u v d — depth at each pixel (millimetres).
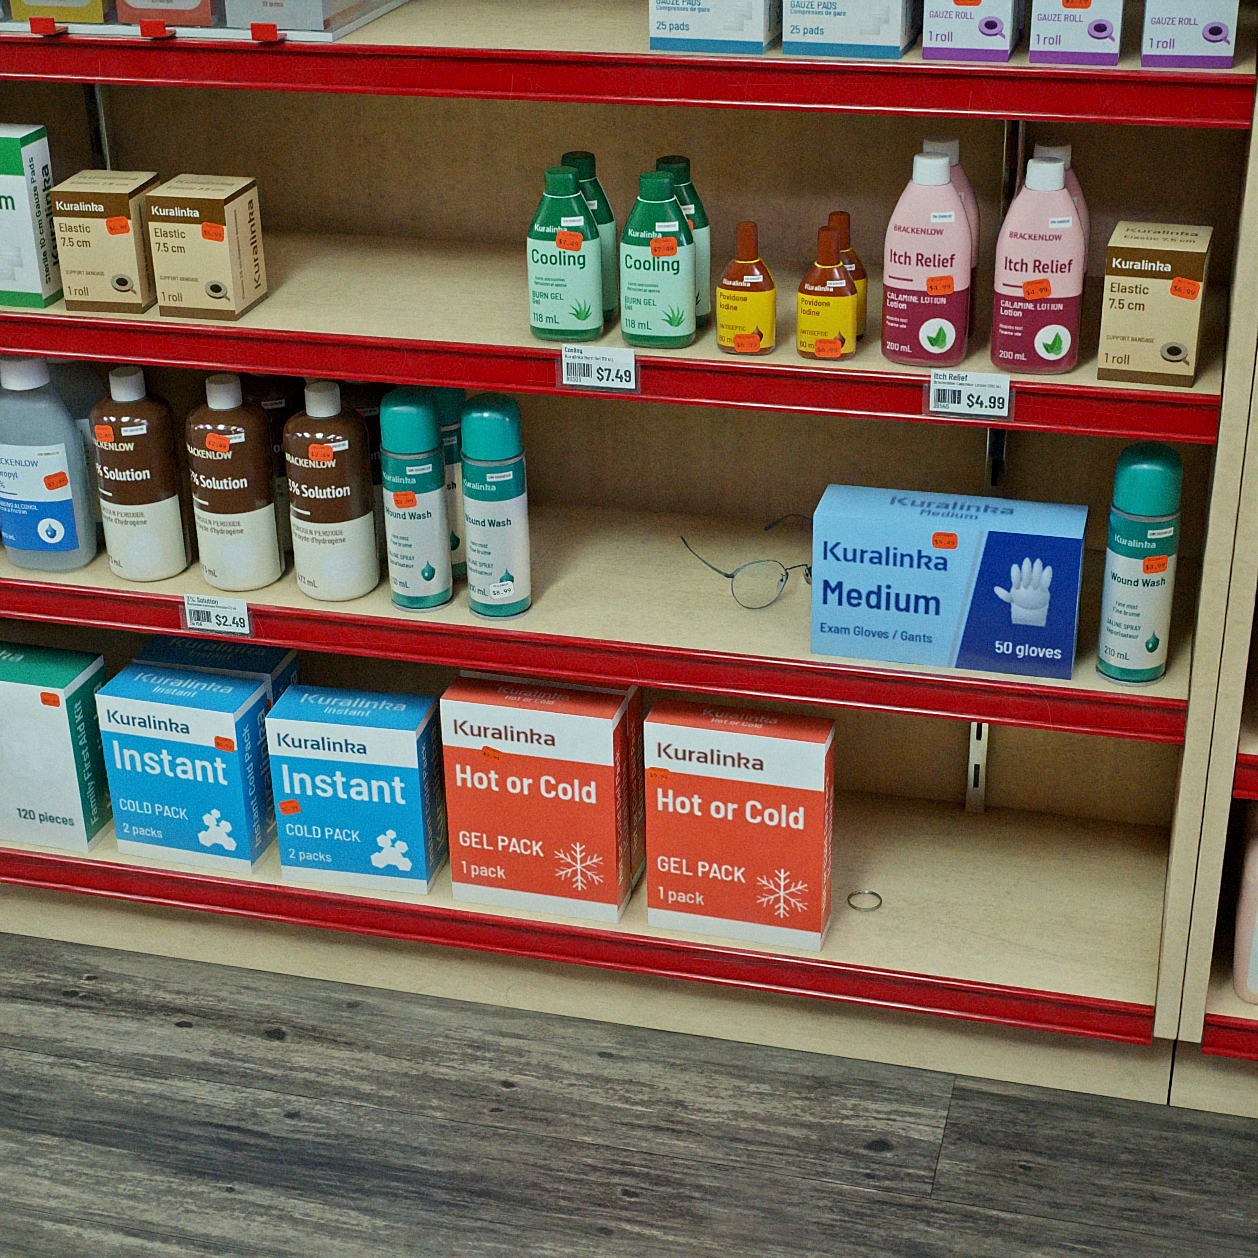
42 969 2013
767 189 1801
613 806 1792
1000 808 1999
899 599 1640
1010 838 1952
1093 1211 1689
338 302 1725
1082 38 1425
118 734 1902
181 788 1907
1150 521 1560
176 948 2019
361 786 1854
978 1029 1818
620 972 1893
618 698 1786
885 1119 1794
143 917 2013
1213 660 1567
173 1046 1904
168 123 1920
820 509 1636
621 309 1604
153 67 1595
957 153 1550
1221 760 1600
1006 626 1626
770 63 1467
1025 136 1709
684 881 1808
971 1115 1796
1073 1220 1681
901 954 1795
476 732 1798
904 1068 1853
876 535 1622
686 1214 1697
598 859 1820
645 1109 1812
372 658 2114
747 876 1788
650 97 1500
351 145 1882
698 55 1484
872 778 2023
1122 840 1944
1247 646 1555
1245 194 1418
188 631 1805
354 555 1766
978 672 1647
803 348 1573
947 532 1604
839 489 1670
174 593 1806
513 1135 1786
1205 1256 1642
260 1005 1955
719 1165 1747
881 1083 1836
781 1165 1746
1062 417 1527
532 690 1802
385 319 1684
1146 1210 1689
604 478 1960
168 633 1810
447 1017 1933
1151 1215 1684
